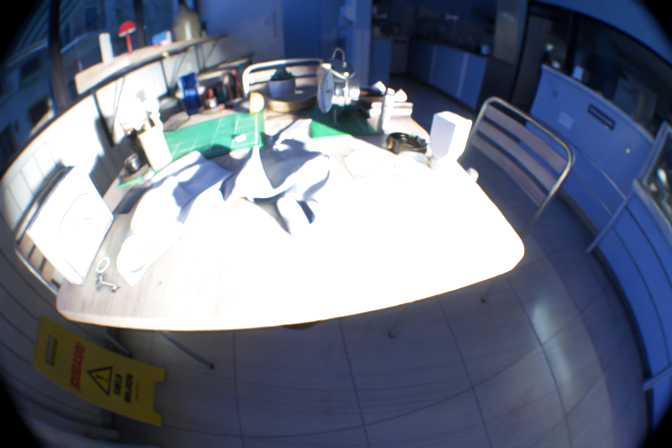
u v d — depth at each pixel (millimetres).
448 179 364
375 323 921
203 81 1034
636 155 643
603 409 354
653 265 479
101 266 225
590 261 1068
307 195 303
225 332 862
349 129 476
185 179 353
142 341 758
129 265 227
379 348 845
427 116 2533
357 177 359
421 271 245
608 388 430
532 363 711
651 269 495
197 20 1185
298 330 895
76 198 196
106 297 194
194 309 205
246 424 604
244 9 1818
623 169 805
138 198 329
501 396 641
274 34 2122
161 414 546
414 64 3911
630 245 714
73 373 261
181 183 347
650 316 422
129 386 474
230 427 585
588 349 661
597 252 1076
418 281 236
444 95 3318
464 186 353
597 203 1127
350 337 879
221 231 280
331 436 600
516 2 1512
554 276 1024
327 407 681
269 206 313
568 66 1887
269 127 496
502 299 964
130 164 361
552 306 894
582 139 1163
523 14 2158
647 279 523
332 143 436
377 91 562
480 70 2348
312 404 687
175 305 205
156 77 1238
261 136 456
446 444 543
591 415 378
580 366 614
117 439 353
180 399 620
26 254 222
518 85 3320
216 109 593
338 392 723
